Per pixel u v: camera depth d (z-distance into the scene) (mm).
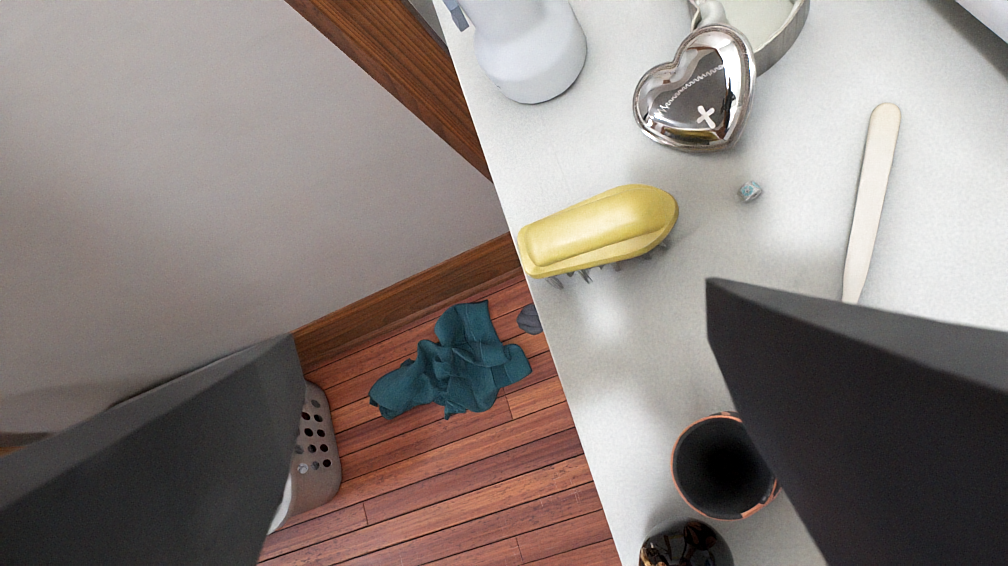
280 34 680
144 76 677
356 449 1571
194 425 74
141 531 65
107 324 1177
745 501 258
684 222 396
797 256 368
